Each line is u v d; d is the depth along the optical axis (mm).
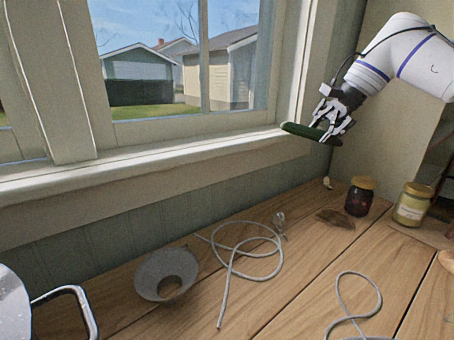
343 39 783
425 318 398
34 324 369
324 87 540
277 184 827
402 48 460
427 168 1317
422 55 437
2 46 348
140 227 517
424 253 550
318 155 958
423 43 437
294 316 393
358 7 774
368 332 373
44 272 418
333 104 602
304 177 944
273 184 810
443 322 392
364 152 876
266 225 634
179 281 445
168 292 428
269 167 759
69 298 413
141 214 507
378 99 795
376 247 563
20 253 384
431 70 430
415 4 661
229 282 453
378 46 490
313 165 959
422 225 651
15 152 401
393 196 827
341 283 459
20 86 377
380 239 592
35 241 392
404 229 630
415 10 664
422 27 434
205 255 520
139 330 364
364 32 784
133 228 506
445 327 383
